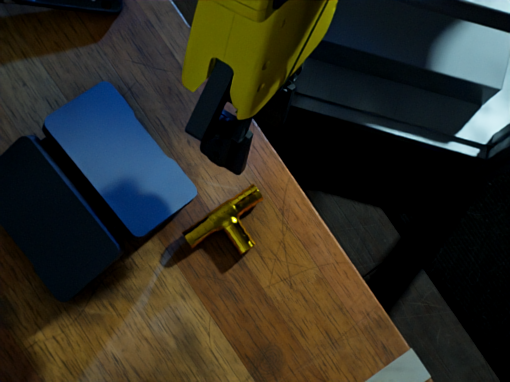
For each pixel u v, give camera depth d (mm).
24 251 755
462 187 1649
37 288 772
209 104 595
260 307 778
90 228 740
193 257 780
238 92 589
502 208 1648
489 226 1643
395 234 1639
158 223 750
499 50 1419
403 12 1419
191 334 773
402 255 1636
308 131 1652
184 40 800
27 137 744
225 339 774
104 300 773
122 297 774
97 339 769
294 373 773
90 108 764
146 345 770
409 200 1642
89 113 762
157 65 796
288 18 559
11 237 756
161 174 765
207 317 775
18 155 747
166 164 769
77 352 767
